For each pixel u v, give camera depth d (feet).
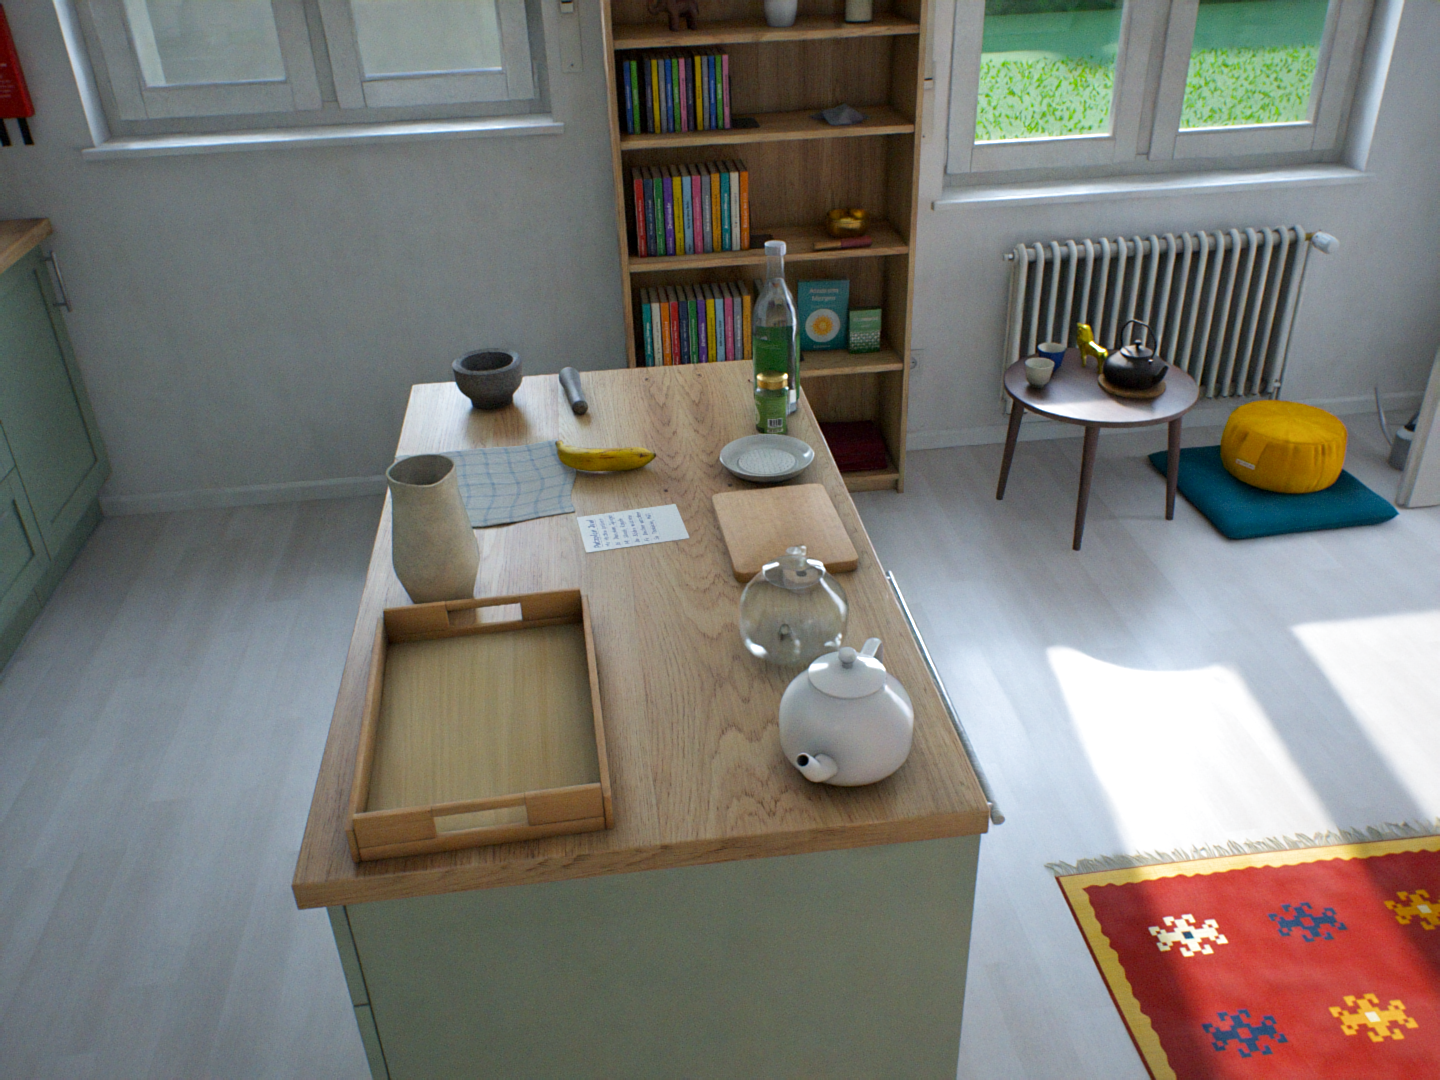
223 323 11.571
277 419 12.109
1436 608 10.245
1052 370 11.438
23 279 10.638
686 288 11.545
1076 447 13.018
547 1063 4.601
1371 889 7.619
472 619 5.215
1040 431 13.155
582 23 10.643
